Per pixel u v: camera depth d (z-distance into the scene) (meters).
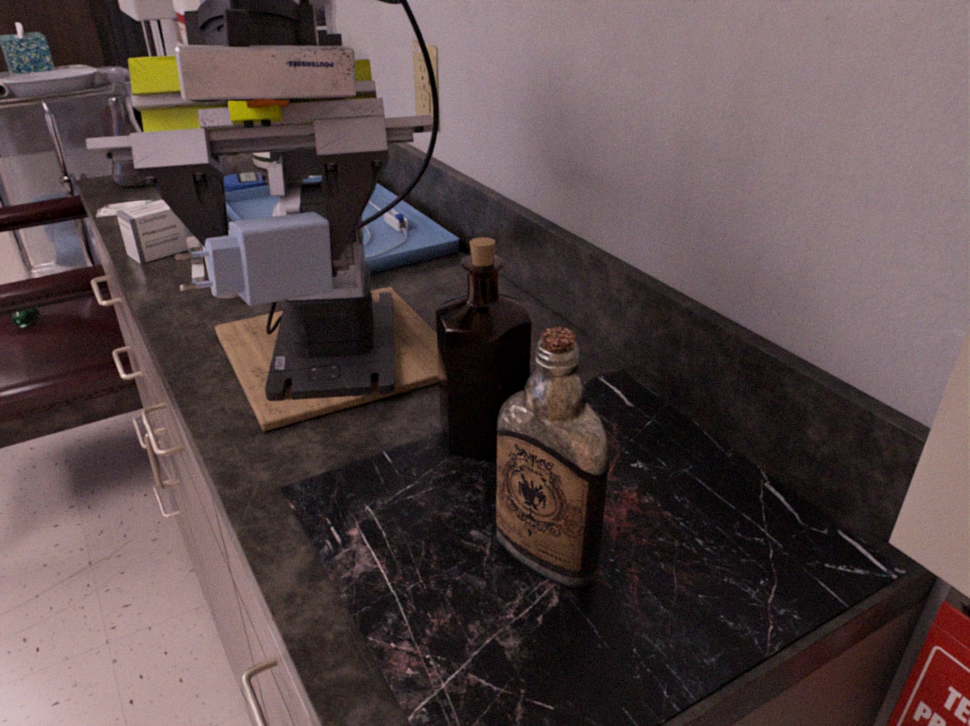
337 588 0.572
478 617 0.548
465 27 0.980
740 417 0.717
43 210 1.987
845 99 0.561
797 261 0.636
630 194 0.794
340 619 0.550
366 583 0.576
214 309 0.957
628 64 0.744
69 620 1.672
